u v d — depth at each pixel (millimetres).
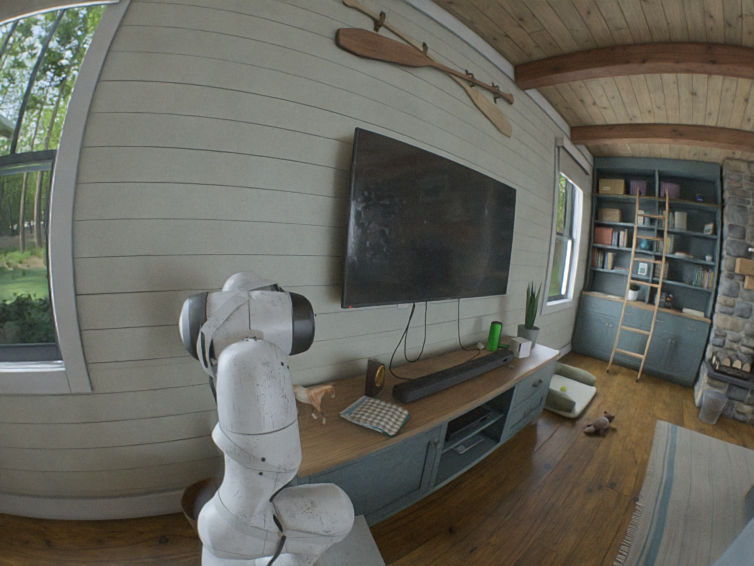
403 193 1204
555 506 1111
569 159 2506
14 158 379
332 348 1281
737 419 1299
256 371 323
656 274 2667
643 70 1043
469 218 1496
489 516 1110
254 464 306
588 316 3325
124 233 708
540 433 1789
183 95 715
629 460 1338
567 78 1492
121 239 705
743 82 570
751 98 620
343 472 842
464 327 1852
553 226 2453
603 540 813
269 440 318
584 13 933
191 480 946
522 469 1436
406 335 1422
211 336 347
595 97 1798
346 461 813
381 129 1216
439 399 1196
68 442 599
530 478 1352
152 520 786
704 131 1352
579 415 1982
